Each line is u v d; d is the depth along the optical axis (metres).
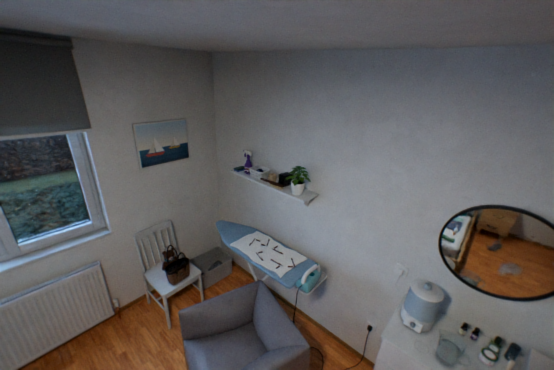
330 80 1.801
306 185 2.206
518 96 1.203
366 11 0.674
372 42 1.262
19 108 1.664
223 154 2.882
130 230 2.476
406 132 1.564
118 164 2.219
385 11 0.665
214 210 3.208
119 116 2.114
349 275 2.158
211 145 2.883
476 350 1.478
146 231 2.509
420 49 1.402
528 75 1.165
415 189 1.619
